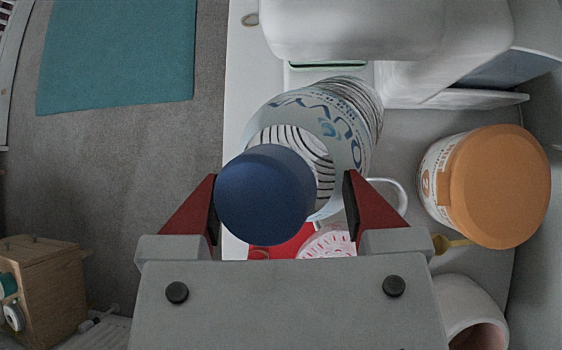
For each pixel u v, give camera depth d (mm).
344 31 207
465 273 495
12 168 1516
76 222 1475
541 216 326
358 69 460
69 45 1447
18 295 924
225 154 526
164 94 1401
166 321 85
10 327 936
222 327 84
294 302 89
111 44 1422
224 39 1380
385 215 125
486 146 331
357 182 138
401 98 407
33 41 1486
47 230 1497
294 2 203
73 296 1244
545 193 324
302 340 81
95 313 1450
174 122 1411
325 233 435
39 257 1057
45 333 1013
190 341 81
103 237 1462
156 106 1417
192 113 1402
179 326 84
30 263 1000
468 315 363
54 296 1118
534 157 324
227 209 125
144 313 86
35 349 931
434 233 489
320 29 207
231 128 524
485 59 229
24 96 1496
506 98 364
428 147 486
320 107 154
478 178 333
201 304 88
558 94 379
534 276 439
